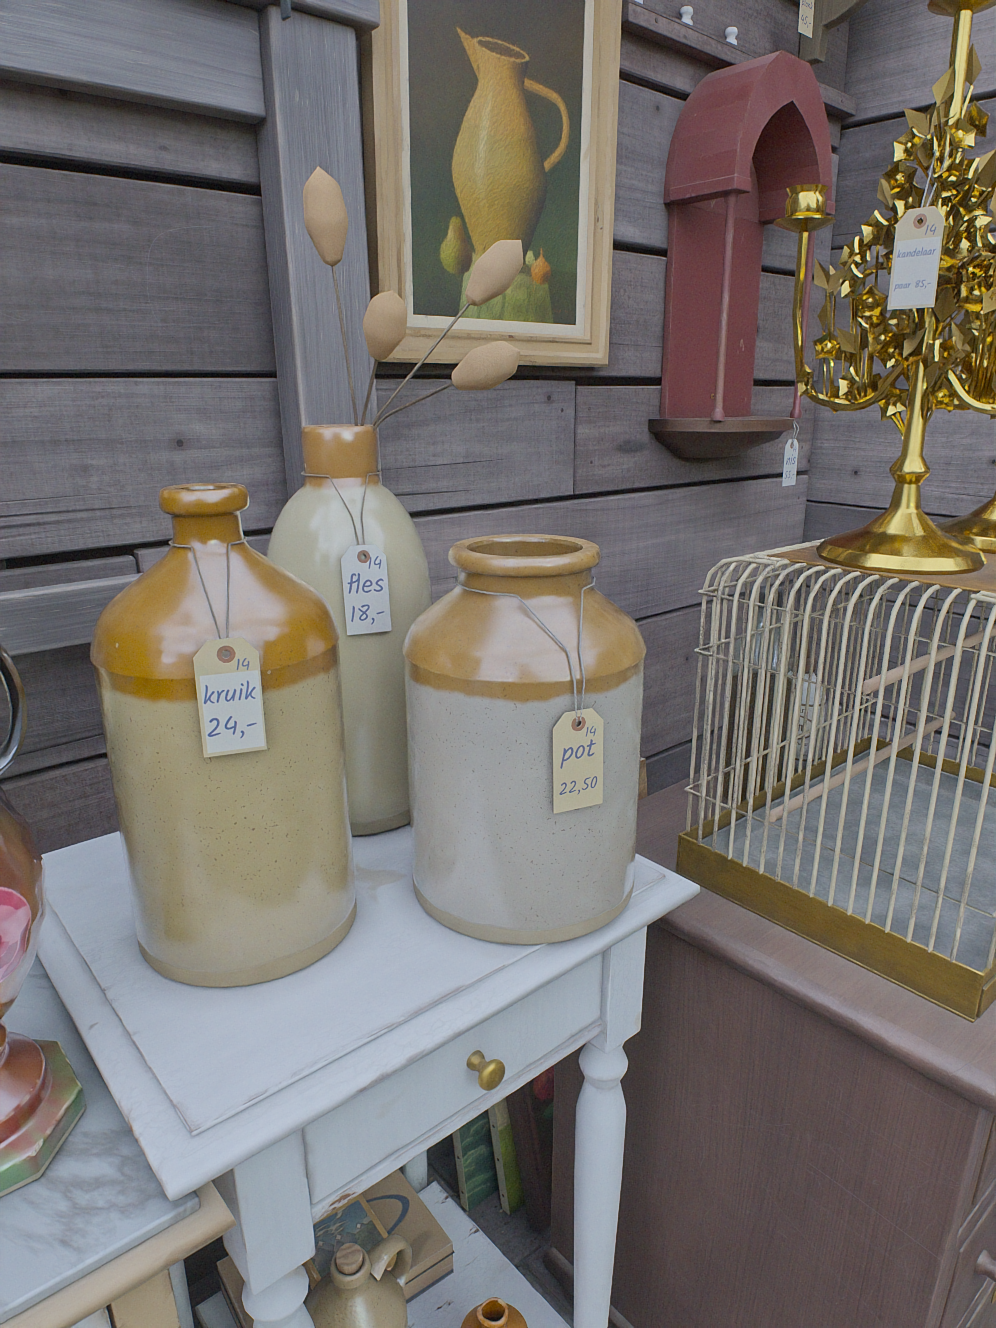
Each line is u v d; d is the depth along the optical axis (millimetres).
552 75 933
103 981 532
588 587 557
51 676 754
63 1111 448
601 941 585
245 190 836
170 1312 439
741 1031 728
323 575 636
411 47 819
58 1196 418
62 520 728
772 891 710
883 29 1249
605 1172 717
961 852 812
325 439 641
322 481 652
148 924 526
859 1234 673
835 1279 701
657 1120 836
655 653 1318
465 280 926
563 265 1010
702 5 1074
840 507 1464
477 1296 893
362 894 627
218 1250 1028
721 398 1122
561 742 519
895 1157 633
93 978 540
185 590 477
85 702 779
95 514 745
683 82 1083
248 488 832
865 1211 664
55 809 780
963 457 1295
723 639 749
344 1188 518
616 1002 659
